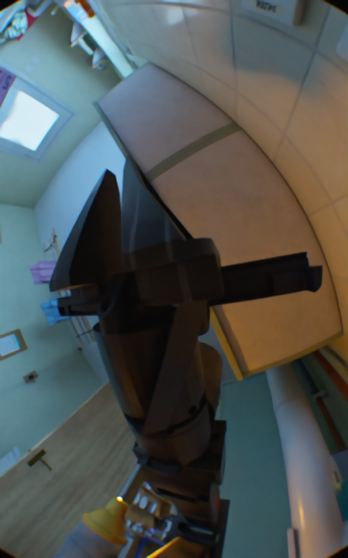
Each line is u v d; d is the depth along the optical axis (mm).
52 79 606
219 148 287
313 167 153
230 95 187
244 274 60
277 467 283
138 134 347
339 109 55
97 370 2114
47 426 1105
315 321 268
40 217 2172
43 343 1687
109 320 56
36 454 430
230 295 67
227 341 340
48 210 2049
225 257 327
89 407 965
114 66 664
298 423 254
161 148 333
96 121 1433
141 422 60
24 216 2031
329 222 186
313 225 240
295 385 396
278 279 55
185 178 328
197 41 98
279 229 277
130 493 1092
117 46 432
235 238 314
